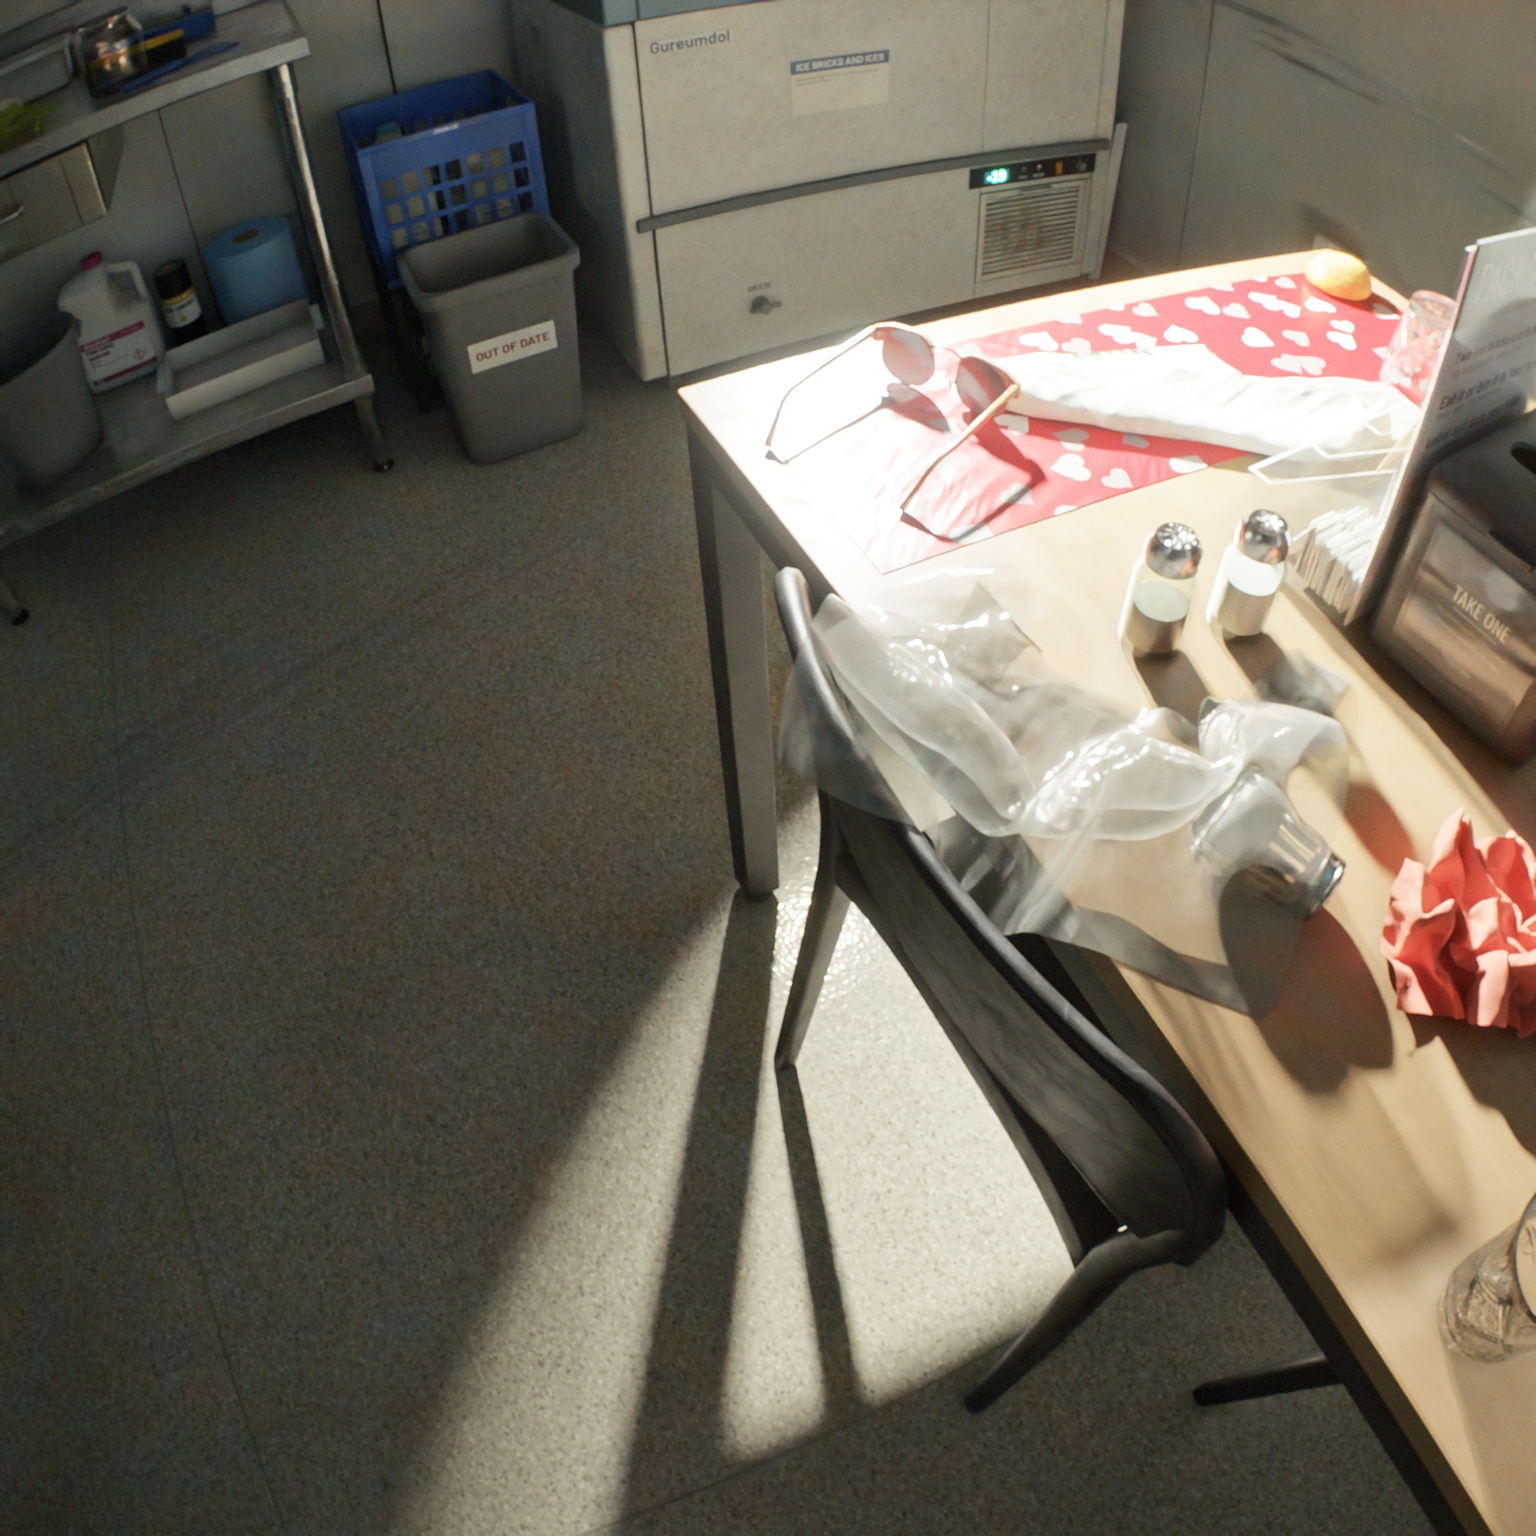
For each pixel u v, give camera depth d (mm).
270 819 1564
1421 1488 412
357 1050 1329
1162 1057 546
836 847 942
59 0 1514
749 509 881
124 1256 1133
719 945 1418
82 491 1780
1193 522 786
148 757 1650
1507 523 561
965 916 520
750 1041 1332
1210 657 700
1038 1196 1189
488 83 2043
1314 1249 457
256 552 1963
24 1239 1132
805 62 1735
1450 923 523
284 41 1392
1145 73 2023
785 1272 1147
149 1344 1062
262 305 2036
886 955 1400
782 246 2006
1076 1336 1079
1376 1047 521
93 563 1987
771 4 1625
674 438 2107
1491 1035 516
